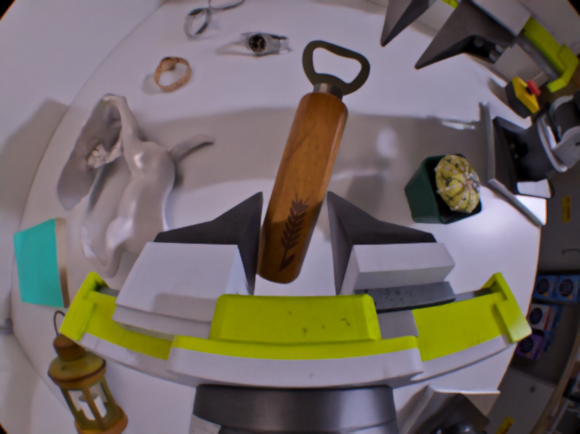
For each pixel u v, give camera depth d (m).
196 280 0.059
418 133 0.258
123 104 0.197
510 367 0.533
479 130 0.263
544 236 0.622
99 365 0.173
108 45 0.289
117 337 0.051
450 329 0.054
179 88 0.272
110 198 0.244
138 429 0.183
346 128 0.257
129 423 0.184
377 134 0.256
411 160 0.251
